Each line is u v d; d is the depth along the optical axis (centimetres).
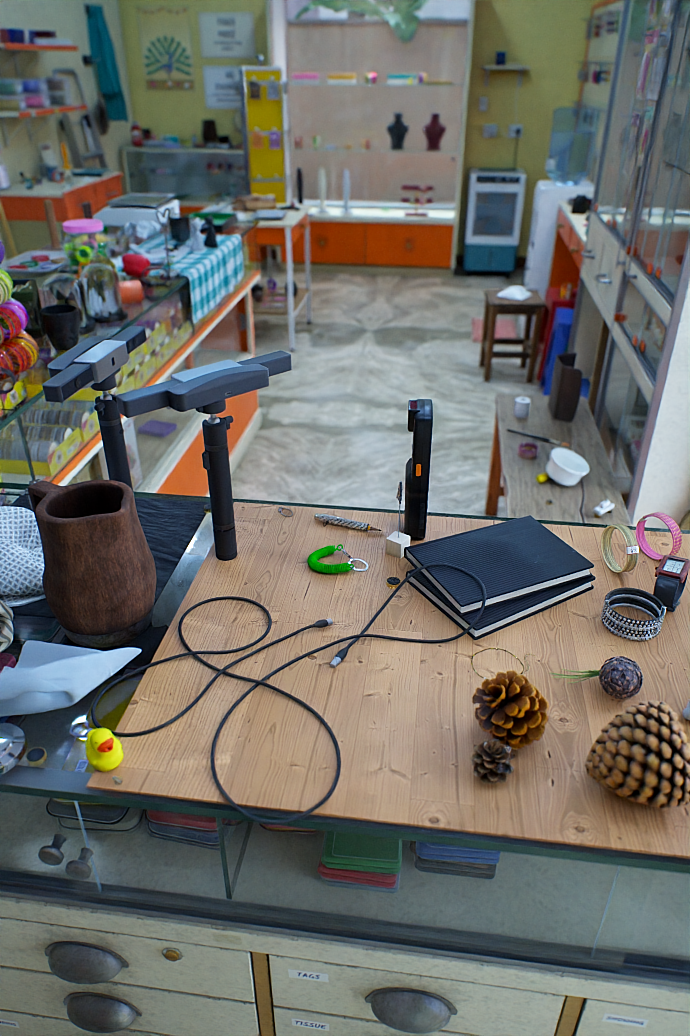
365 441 362.5
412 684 85.2
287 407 397.6
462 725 80.0
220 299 280.0
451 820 70.0
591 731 79.3
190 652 88.5
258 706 82.2
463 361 458.7
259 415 375.0
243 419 349.5
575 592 99.3
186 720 80.5
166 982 90.4
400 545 105.4
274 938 82.3
